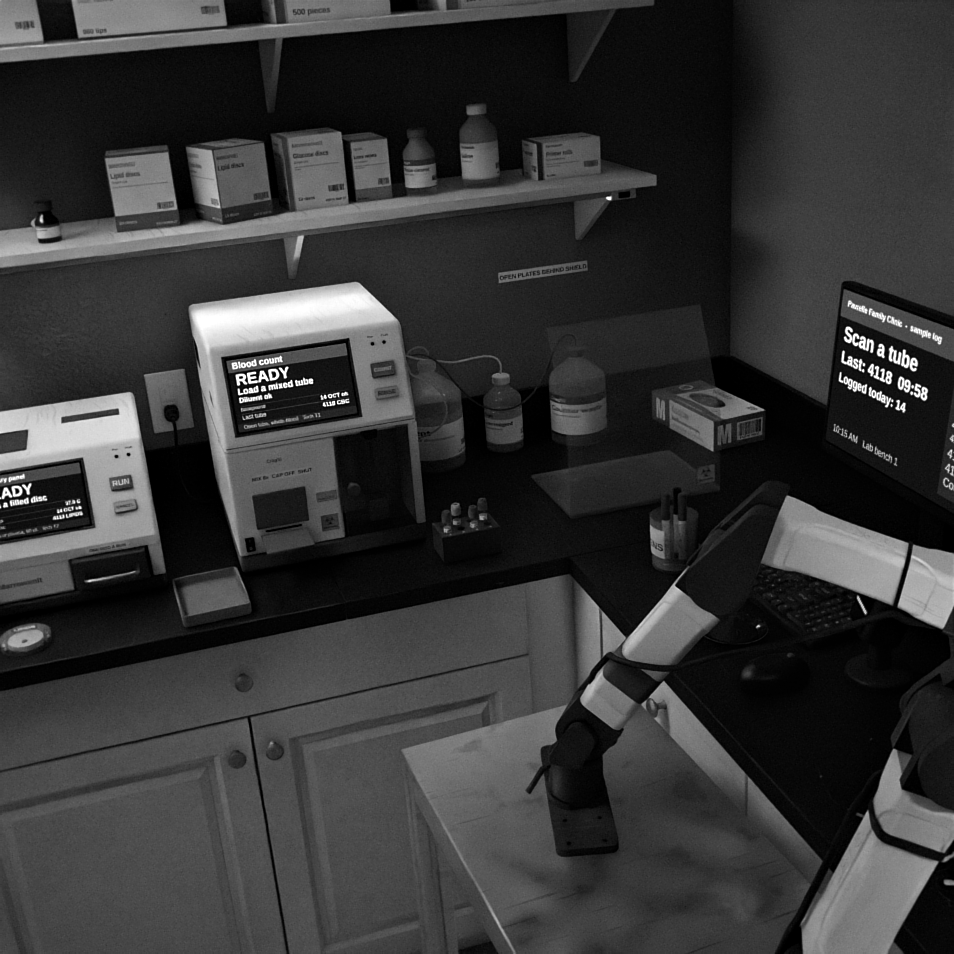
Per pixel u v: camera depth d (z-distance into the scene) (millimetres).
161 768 2058
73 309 2360
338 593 2047
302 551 2138
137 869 2109
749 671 1675
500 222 2549
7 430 2156
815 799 1466
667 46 2523
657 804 1437
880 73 2107
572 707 1368
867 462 2021
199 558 2212
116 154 2138
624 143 2568
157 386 2454
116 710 1993
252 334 2078
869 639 1638
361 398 2086
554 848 1379
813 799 1466
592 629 2133
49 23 2179
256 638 1993
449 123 2447
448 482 2458
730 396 2619
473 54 2414
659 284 2704
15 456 2029
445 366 2624
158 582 2091
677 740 1851
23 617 2048
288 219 2163
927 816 906
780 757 1546
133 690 1990
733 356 2793
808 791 1480
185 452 2504
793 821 1466
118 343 2407
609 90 2519
